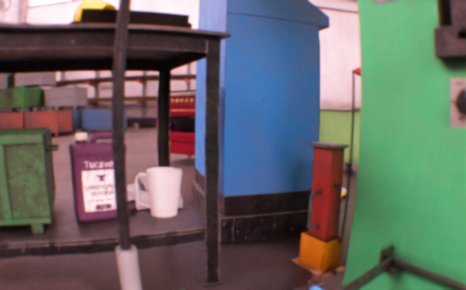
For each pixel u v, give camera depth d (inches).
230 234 54.45
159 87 55.12
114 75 25.54
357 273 34.48
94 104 403.98
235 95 52.73
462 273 22.80
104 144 37.98
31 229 32.13
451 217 24.24
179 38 34.67
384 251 29.25
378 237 32.06
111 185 38.84
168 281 40.06
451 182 24.40
